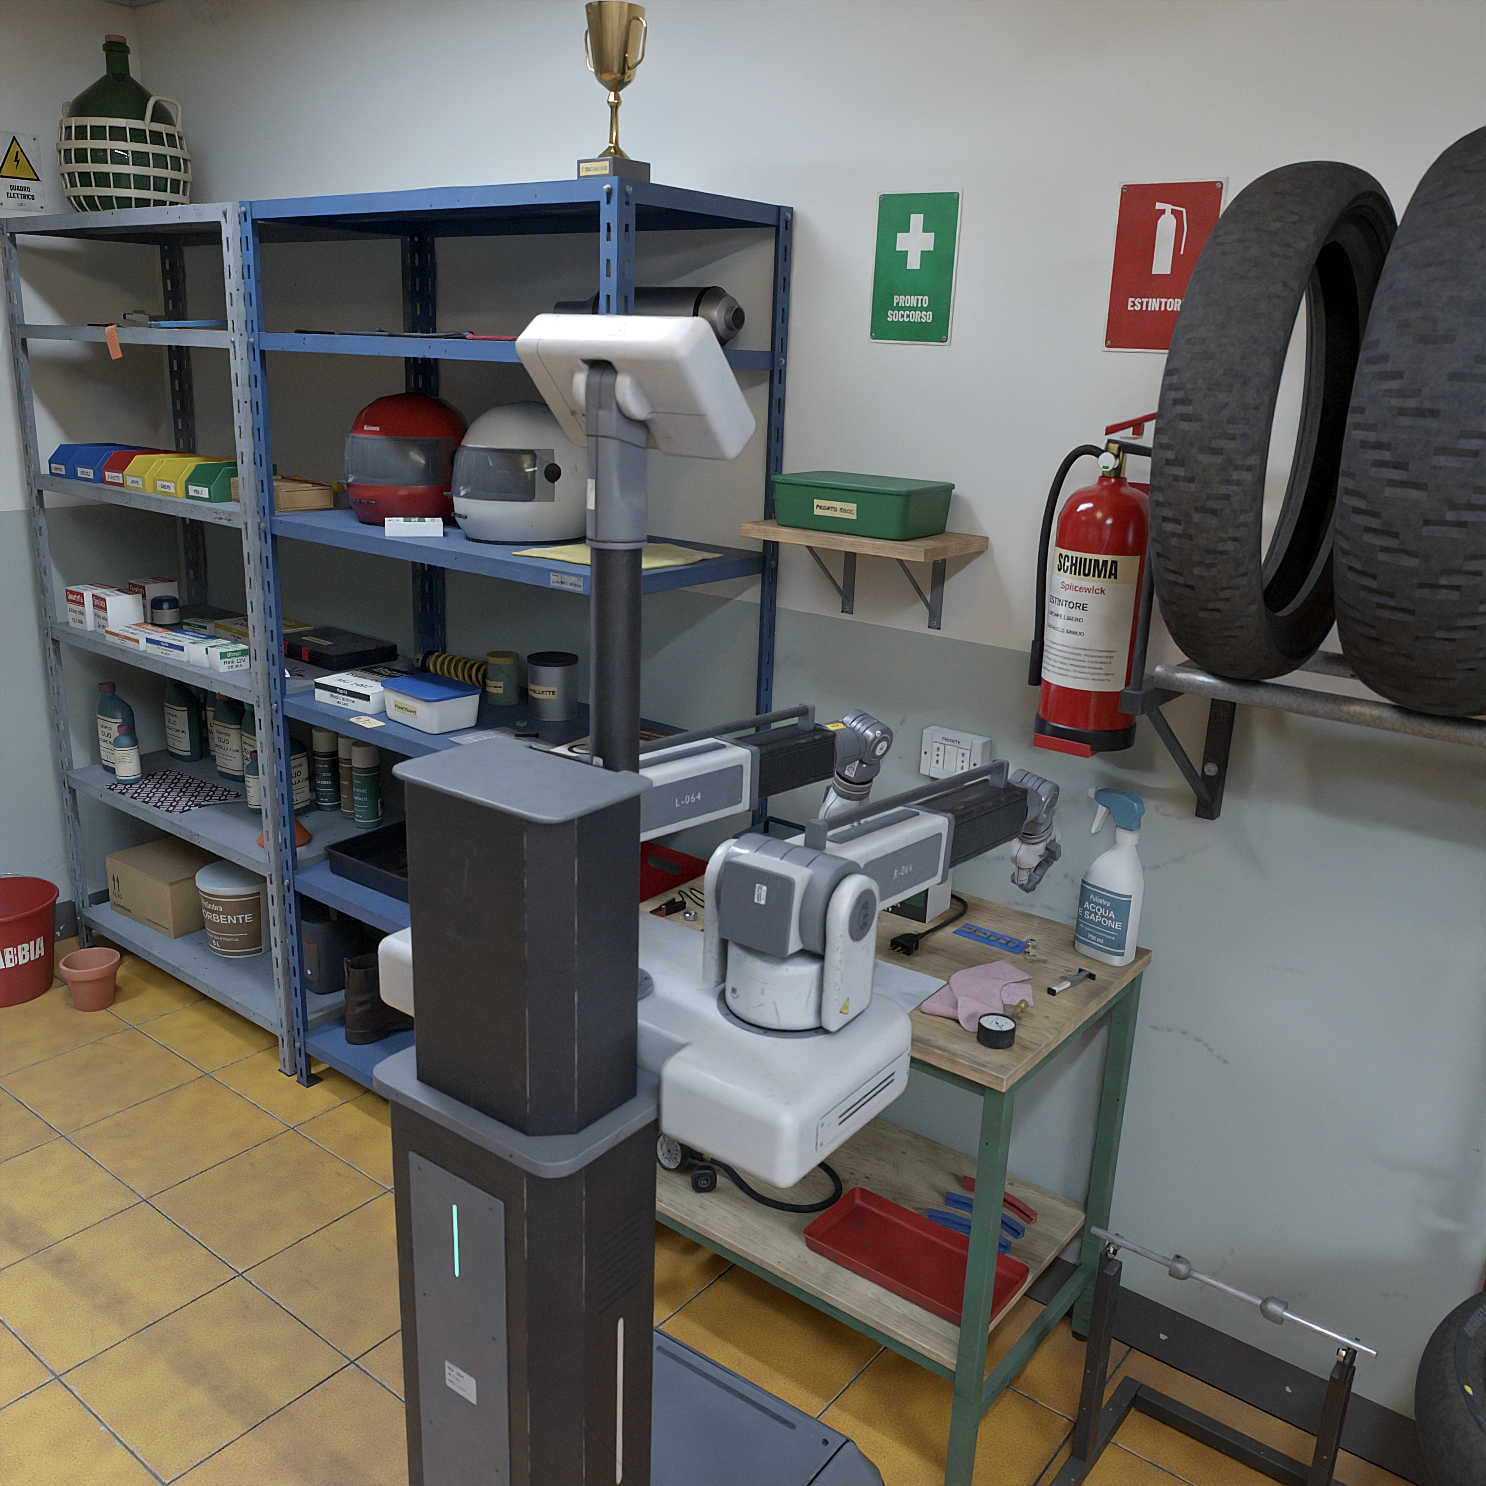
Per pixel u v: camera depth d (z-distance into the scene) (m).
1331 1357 2.092
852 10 2.131
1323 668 1.773
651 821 1.636
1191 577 1.414
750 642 2.527
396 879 2.760
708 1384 1.852
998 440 2.128
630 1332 1.372
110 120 2.970
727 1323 2.338
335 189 3.006
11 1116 2.861
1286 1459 2.038
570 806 1.189
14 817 3.521
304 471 3.295
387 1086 1.343
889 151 2.142
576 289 2.618
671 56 2.366
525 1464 1.343
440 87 2.736
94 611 3.299
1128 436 1.996
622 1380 1.377
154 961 3.378
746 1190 2.283
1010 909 2.277
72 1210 2.565
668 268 2.467
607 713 1.342
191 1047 3.167
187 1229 2.525
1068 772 2.171
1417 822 1.853
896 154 2.135
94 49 3.287
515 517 2.390
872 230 2.190
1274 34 1.761
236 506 2.813
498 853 1.201
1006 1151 1.818
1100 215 1.954
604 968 1.254
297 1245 2.494
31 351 3.317
